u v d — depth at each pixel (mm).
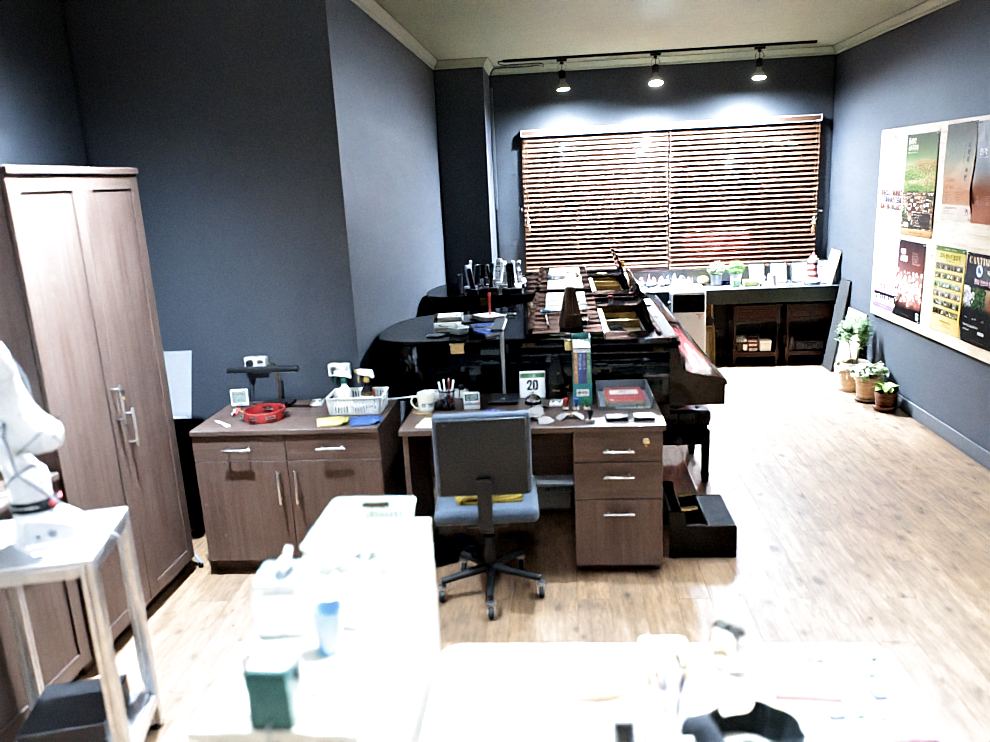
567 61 7226
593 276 6790
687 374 4097
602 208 7568
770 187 7407
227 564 3940
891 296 6005
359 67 4278
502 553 3974
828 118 7253
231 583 3807
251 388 4175
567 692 1996
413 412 3843
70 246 3020
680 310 7007
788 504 4381
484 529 3280
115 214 3330
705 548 3807
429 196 6451
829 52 7104
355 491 3720
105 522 2511
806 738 1654
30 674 2667
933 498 4365
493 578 3493
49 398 2860
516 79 7374
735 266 7508
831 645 2136
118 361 3309
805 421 5780
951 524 4046
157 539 3595
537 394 3915
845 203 7000
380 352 4577
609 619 3338
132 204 3461
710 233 7535
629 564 3684
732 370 7338
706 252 7585
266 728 1392
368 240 4368
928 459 4934
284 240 3967
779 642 3118
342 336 4067
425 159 6309
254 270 4017
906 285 5714
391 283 4924
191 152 3894
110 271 3281
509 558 3693
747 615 3317
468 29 5464
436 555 3922
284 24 3715
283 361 4125
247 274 4025
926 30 5380
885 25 5973
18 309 2774
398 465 4040
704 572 3688
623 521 3633
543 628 3301
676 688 1990
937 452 5044
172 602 3656
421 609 2061
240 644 3289
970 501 4304
